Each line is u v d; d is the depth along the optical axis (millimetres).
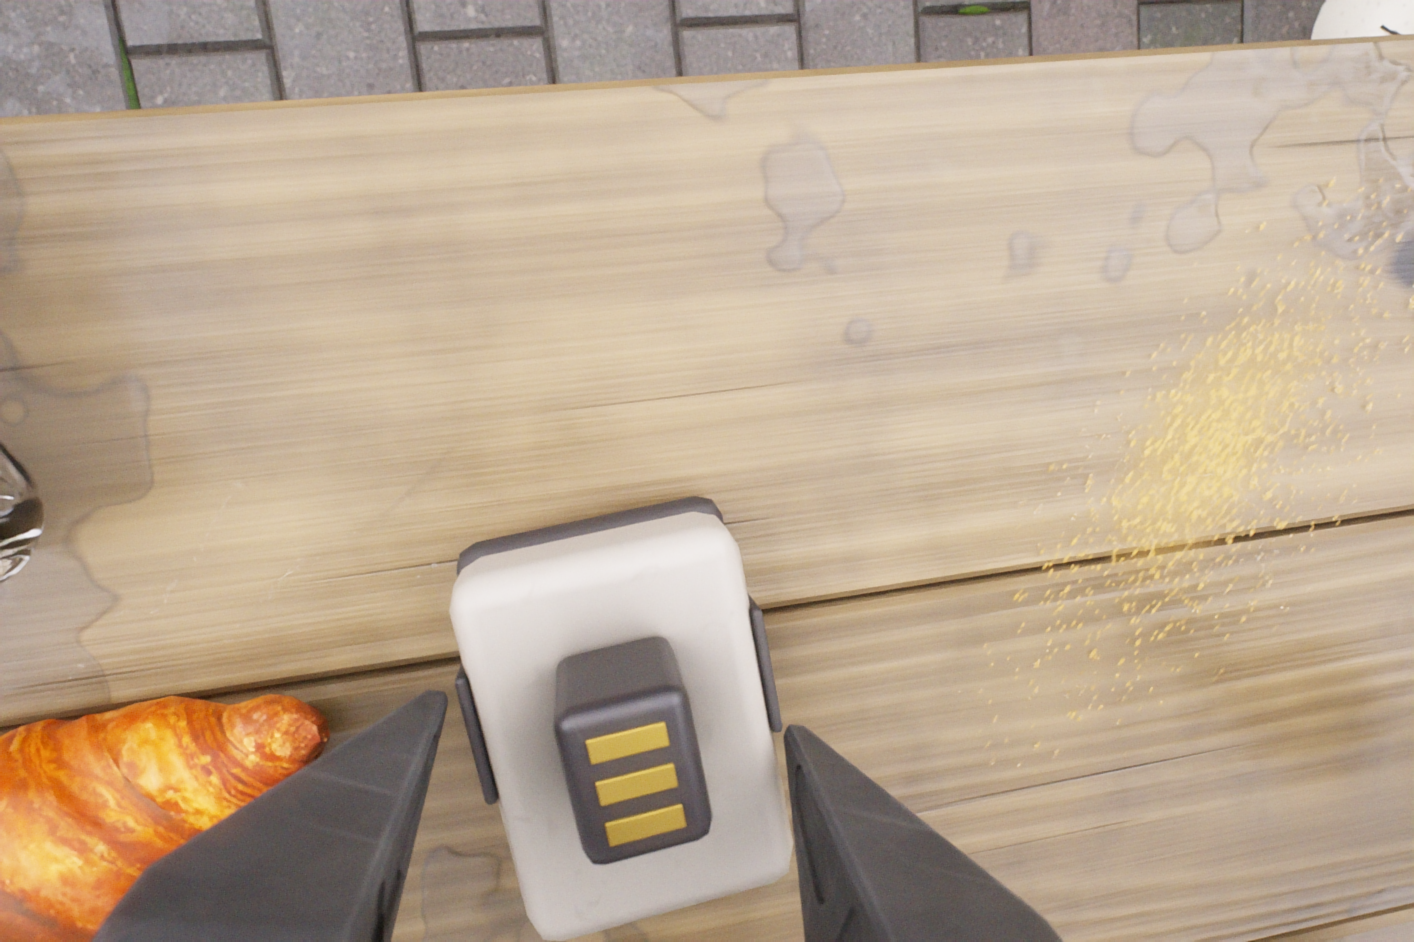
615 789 118
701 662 144
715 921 191
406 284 157
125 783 138
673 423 170
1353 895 221
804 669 184
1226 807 209
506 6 833
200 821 140
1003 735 195
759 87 162
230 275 152
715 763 148
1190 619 198
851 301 172
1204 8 952
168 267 150
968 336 177
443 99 153
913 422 179
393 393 160
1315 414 195
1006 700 194
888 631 186
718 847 151
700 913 190
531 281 161
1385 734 213
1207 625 199
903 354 176
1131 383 185
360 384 159
